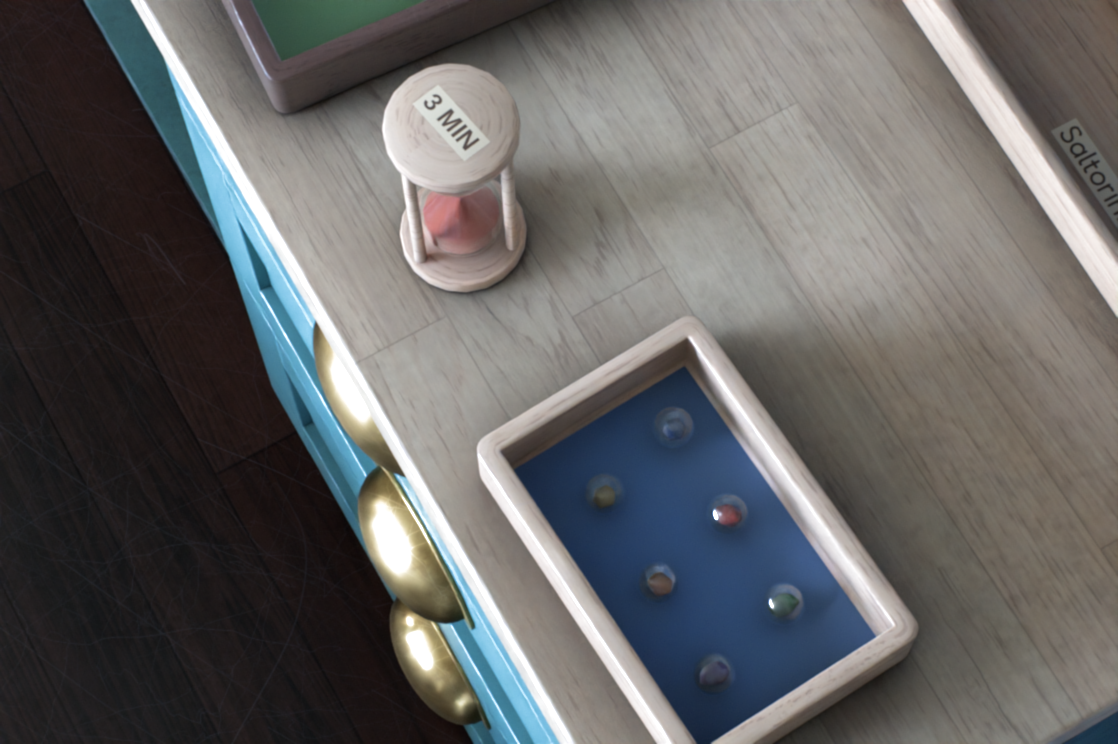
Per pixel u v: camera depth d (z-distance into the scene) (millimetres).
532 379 987
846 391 984
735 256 1005
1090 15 1035
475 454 976
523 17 1045
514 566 960
